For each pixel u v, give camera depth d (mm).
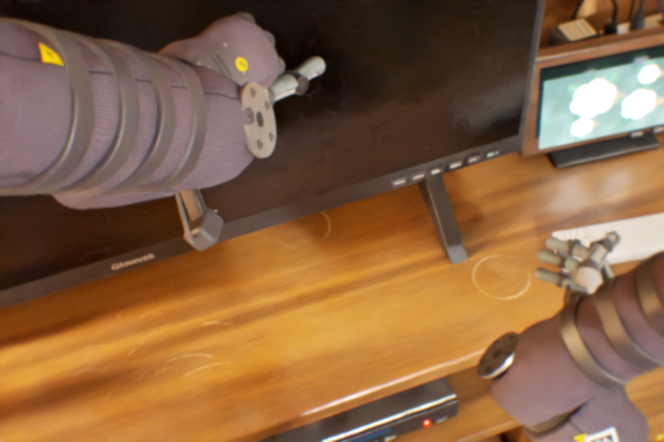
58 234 1021
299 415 1044
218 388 1069
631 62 1191
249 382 1072
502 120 1139
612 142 1272
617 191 1228
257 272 1173
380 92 1034
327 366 1080
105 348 1111
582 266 939
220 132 524
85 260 1064
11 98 363
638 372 704
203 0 871
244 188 1069
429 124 1099
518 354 754
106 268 1087
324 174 1099
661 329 668
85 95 407
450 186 1249
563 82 1175
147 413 1053
